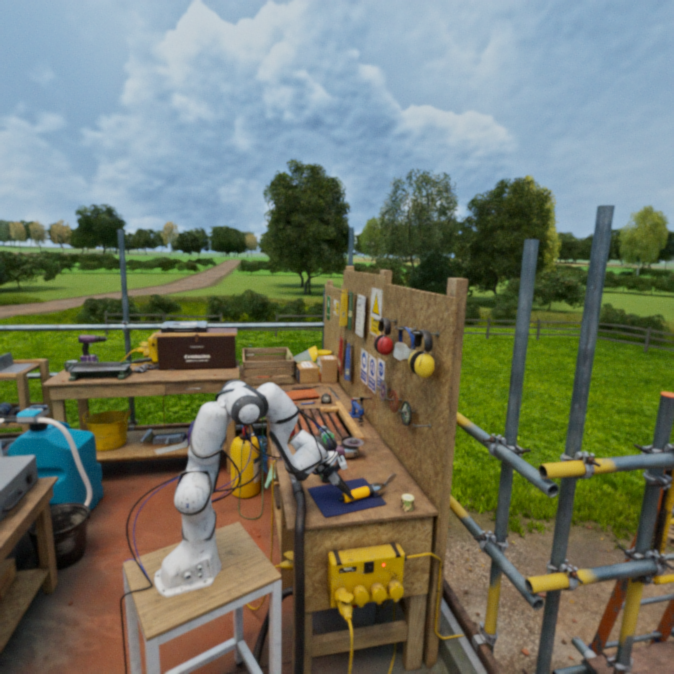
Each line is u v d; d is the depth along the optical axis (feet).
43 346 62.455
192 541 4.815
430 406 5.991
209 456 4.620
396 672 6.281
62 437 9.157
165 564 4.840
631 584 5.508
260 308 83.971
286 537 7.482
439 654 6.408
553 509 24.933
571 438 4.823
